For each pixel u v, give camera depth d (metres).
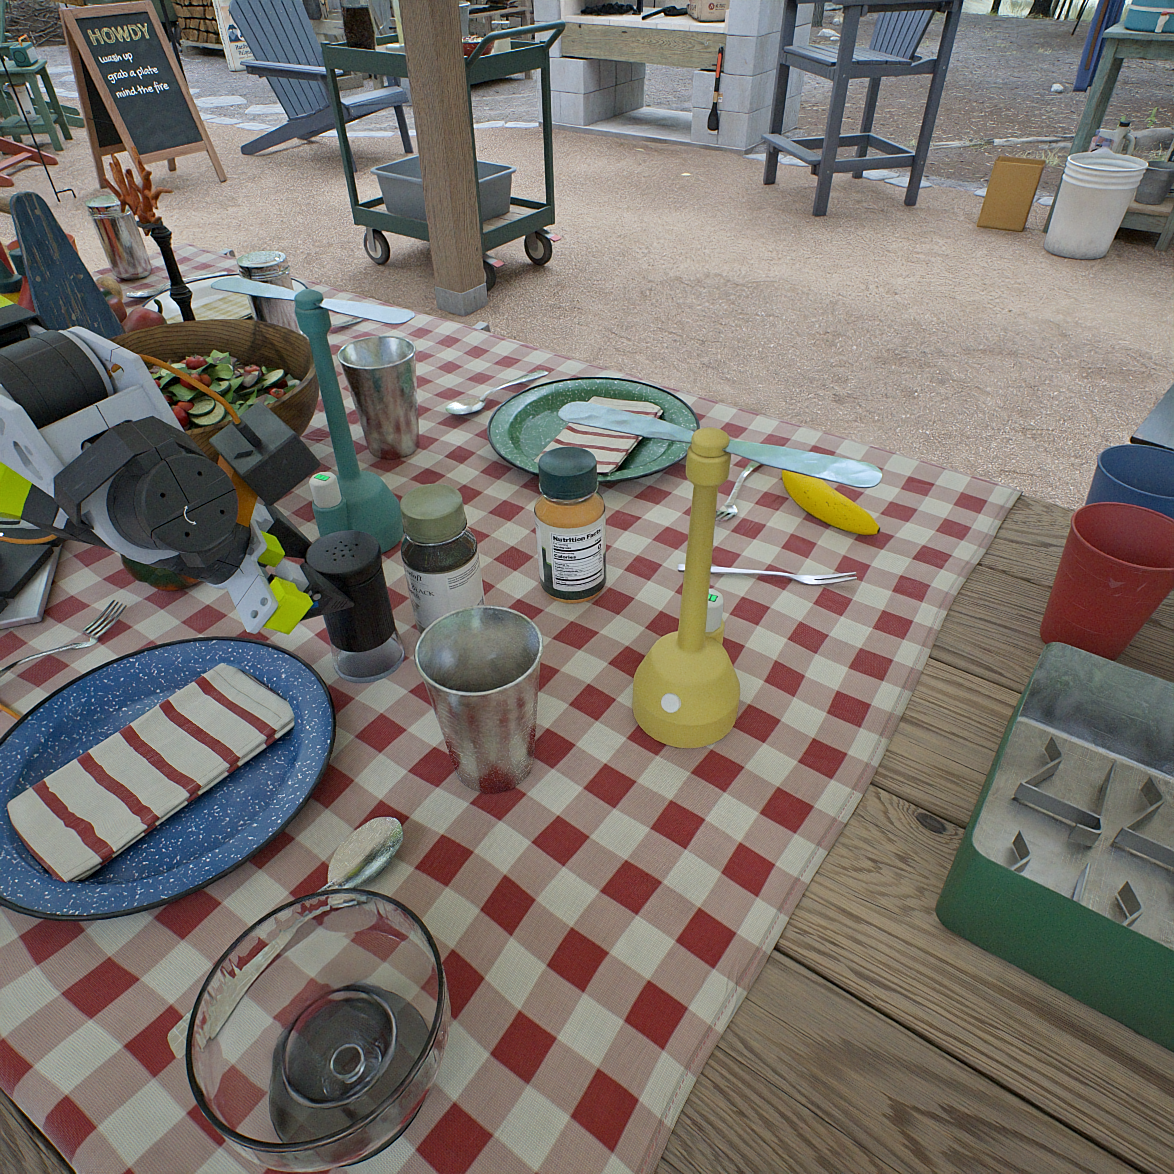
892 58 3.955
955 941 0.527
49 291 0.955
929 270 3.583
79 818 0.588
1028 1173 0.432
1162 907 0.541
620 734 0.658
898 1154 0.439
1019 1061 0.473
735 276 3.556
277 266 1.150
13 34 9.274
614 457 0.952
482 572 0.818
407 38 2.715
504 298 3.389
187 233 4.085
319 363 0.734
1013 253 3.735
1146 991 0.461
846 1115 0.453
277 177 4.893
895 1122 0.450
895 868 0.567
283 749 0.644
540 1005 0.498
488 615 0.594
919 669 0.709
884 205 4.332
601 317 3.226
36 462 0.453
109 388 0.502
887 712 0.672
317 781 0.598
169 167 4.991
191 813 0.600
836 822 0.593
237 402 0.913
